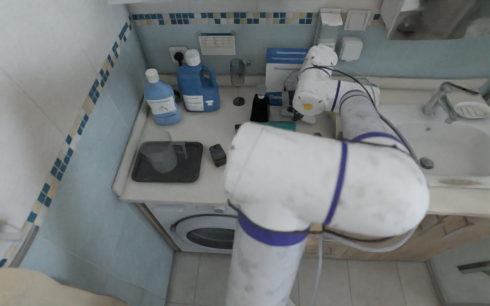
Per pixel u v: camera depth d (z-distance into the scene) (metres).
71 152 0.784
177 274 1.743
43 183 0.678
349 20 1.059
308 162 0.356
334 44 1.074
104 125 0.954
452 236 1.250
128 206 1.151
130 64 1.129
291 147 0.368
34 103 0.643
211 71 1.128
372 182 0.338
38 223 0.665
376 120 0.563
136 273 1.239
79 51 0.800
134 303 1.218
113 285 1.033
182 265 1.772
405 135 1.240
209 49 1.216
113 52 0.994
